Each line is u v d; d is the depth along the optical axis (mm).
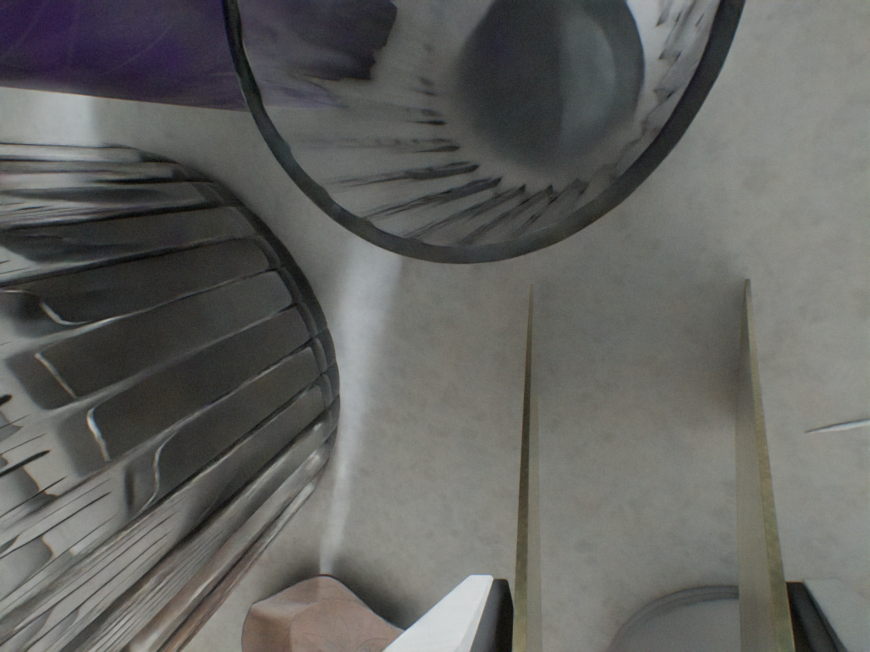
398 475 222
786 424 173
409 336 202
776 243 159
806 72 146
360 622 249
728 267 164
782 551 185
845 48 143
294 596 247
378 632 248
